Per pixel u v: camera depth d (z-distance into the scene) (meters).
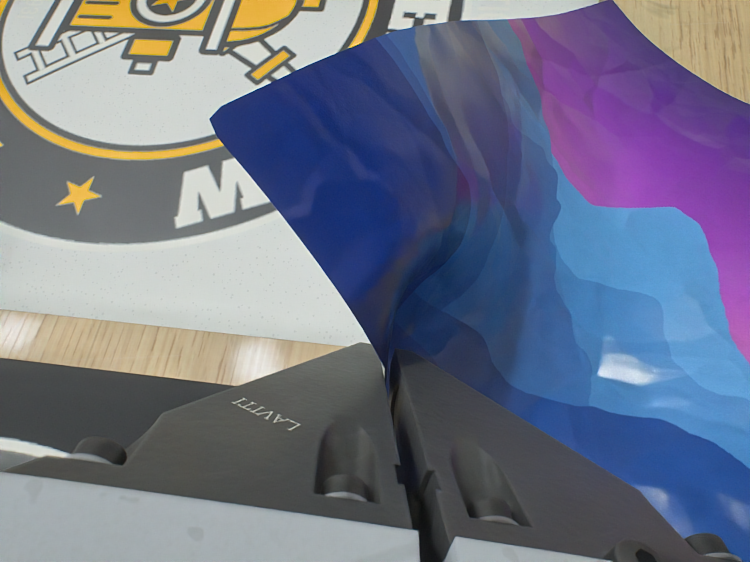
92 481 0.053
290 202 0.095
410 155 0.114
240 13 0.270
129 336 0.203
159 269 0.214
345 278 0.097
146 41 0.267
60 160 0.242
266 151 0.097
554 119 0.193
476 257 0.138
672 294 0.173
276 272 0.209
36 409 0.195
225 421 0.070
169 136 0.242
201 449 0.062
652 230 0.187
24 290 0.216
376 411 0.083
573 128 0.197
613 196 0.193
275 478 0.060
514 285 0.163
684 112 0.213
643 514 0.069
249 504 0.054
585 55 0.216
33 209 0.232
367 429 0.076
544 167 0.181
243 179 0.229
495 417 0.091
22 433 0.191
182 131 0.242
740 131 0.204
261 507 0.054
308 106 0.105
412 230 0.107
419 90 0.128
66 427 0.191
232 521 0.050
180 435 0.064
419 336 0.143
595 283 0.177
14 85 0.262
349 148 0.106
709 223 0.182
